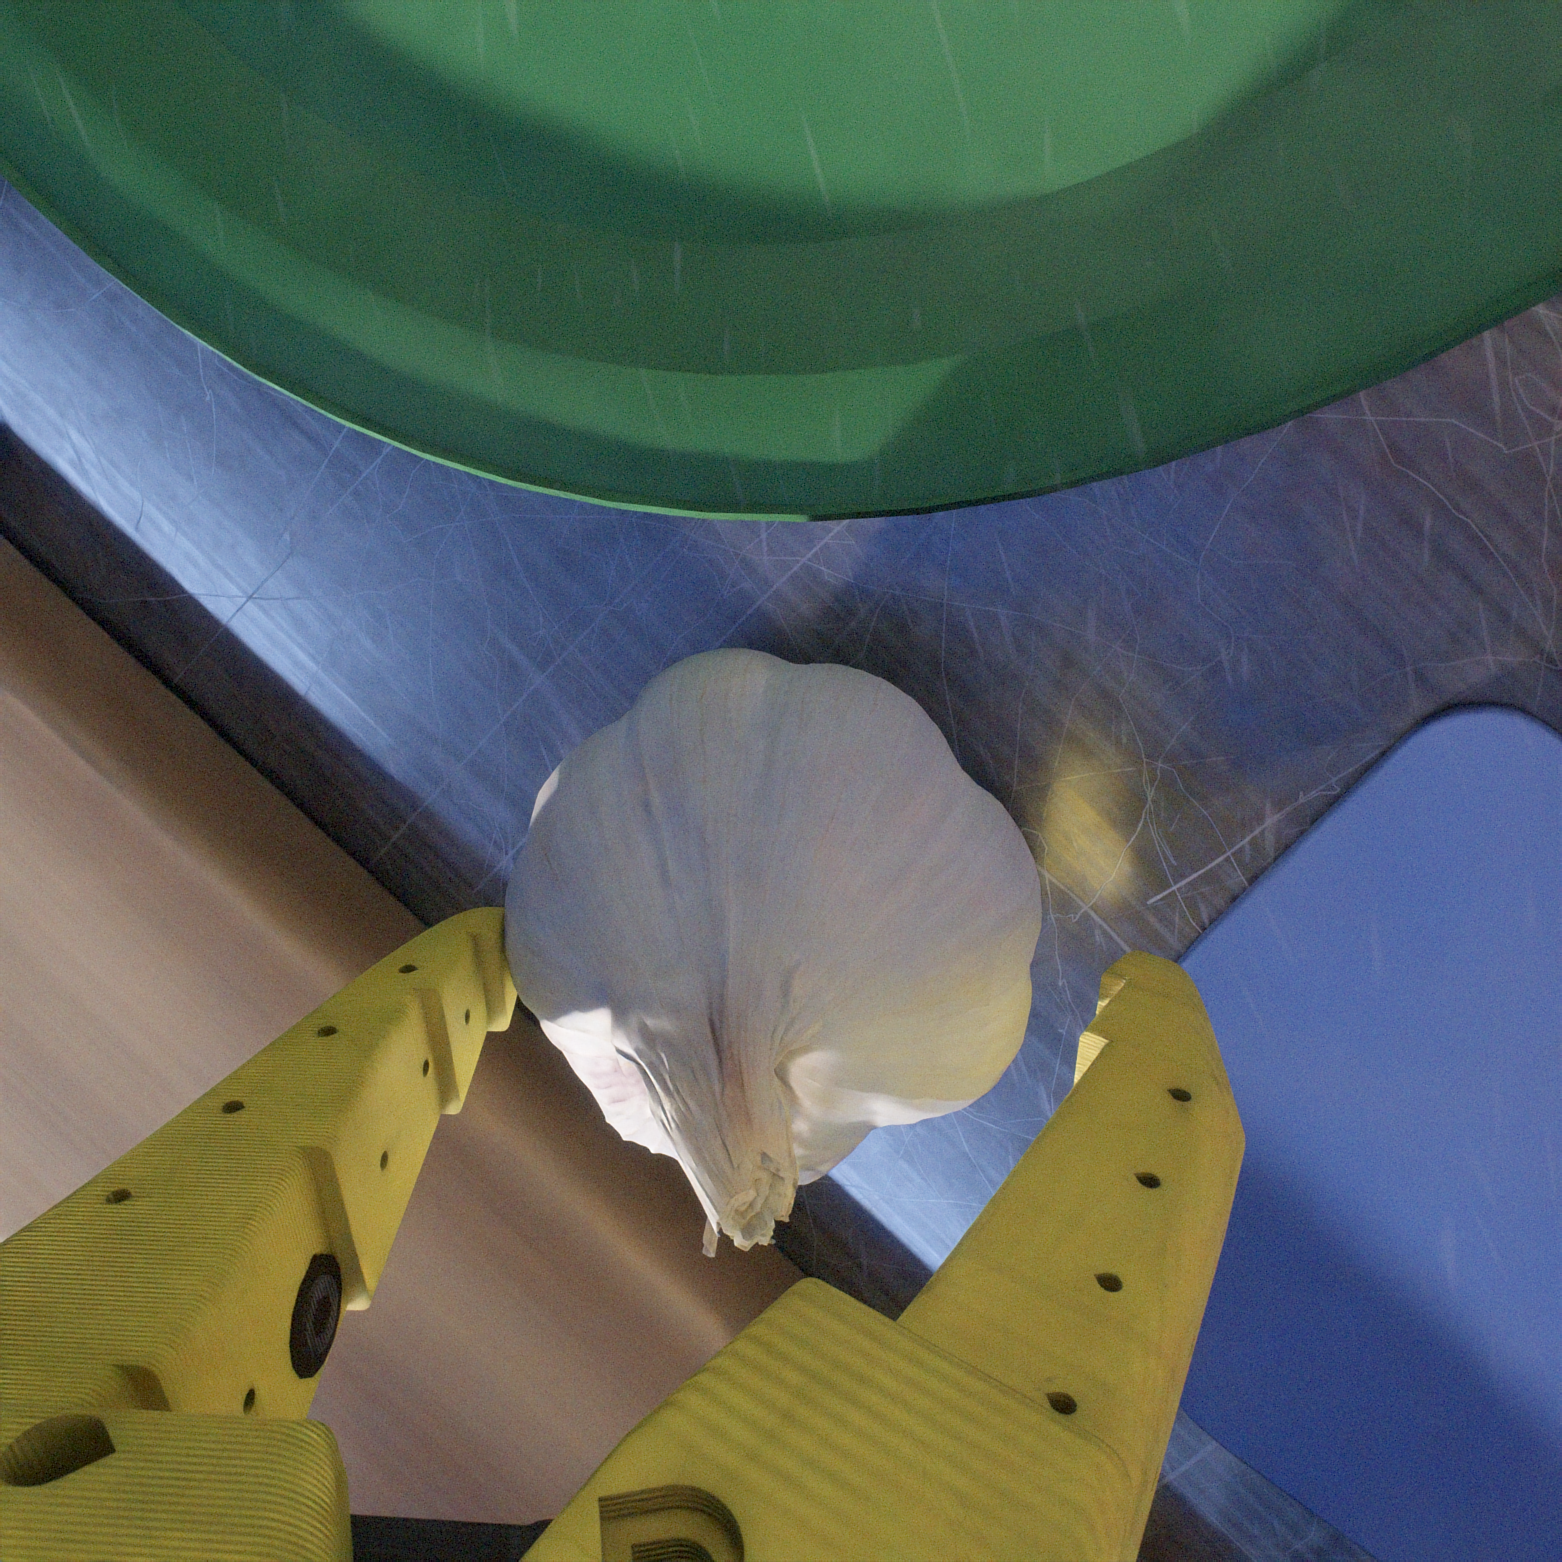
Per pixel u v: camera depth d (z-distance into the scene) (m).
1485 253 0.093
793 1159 0.093
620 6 0.110
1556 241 0.091
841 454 0.110
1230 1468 0.146
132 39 0.120
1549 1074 0.119
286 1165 0.085
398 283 0.118
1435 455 0.108
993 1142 0.141
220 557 0.145
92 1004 0.149
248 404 0.138
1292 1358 0.136
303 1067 0.095
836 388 0.109
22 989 0.151
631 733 0.106
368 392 0.121
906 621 0.125
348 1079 0.093
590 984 0.100
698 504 0.115
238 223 0.120
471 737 0.143
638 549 0.131
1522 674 0.111
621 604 0.133
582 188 0.115
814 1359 0.056
